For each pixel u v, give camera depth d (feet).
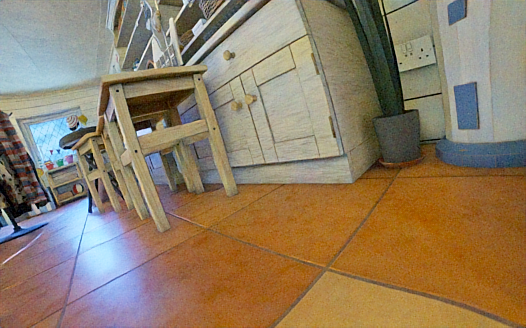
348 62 1.819
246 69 1.985
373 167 1.933
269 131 2.057
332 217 1.280
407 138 1.593
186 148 2.946
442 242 0.737
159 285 1.064
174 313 0.827
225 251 1.259
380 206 1.209
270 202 1.869
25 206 5.103
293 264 0.962
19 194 4.265
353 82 1.846
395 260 0.760
